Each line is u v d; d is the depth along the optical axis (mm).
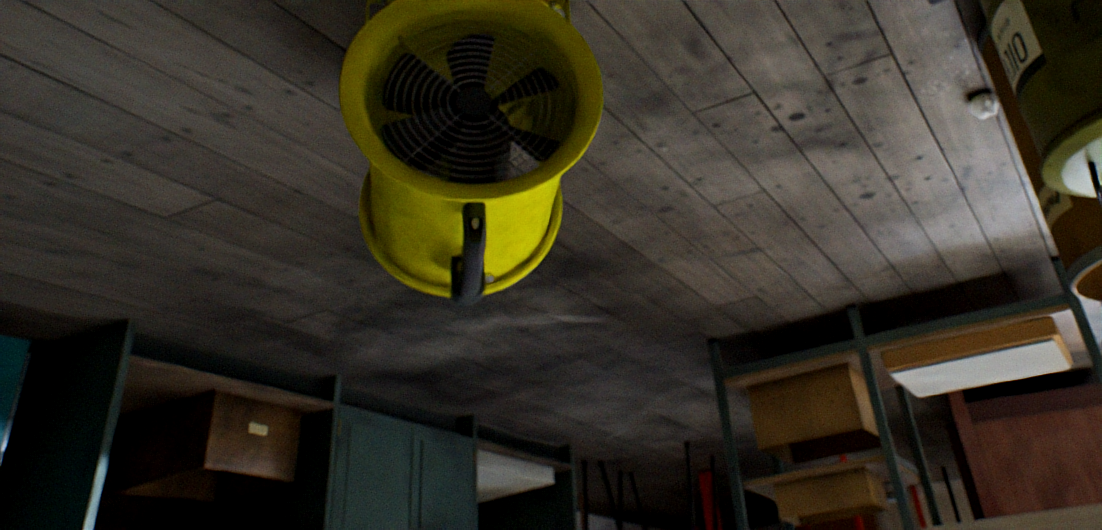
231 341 2844
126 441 3138
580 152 1403
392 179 1431
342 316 2797
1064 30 1349
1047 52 1365
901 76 2024
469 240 1391
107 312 2554
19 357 2439
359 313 2795
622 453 4747
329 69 1767
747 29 1812
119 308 2543
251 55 1706
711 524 5173
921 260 2966
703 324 3259
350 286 2623
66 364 2628
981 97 2102
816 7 1778
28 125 1811
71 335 2647
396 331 2957
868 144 2273
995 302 3380
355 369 3204
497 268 1652
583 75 1485
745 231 2630
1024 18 1410
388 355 3131
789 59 1918
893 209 2614
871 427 3220
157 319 2636
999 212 2707
